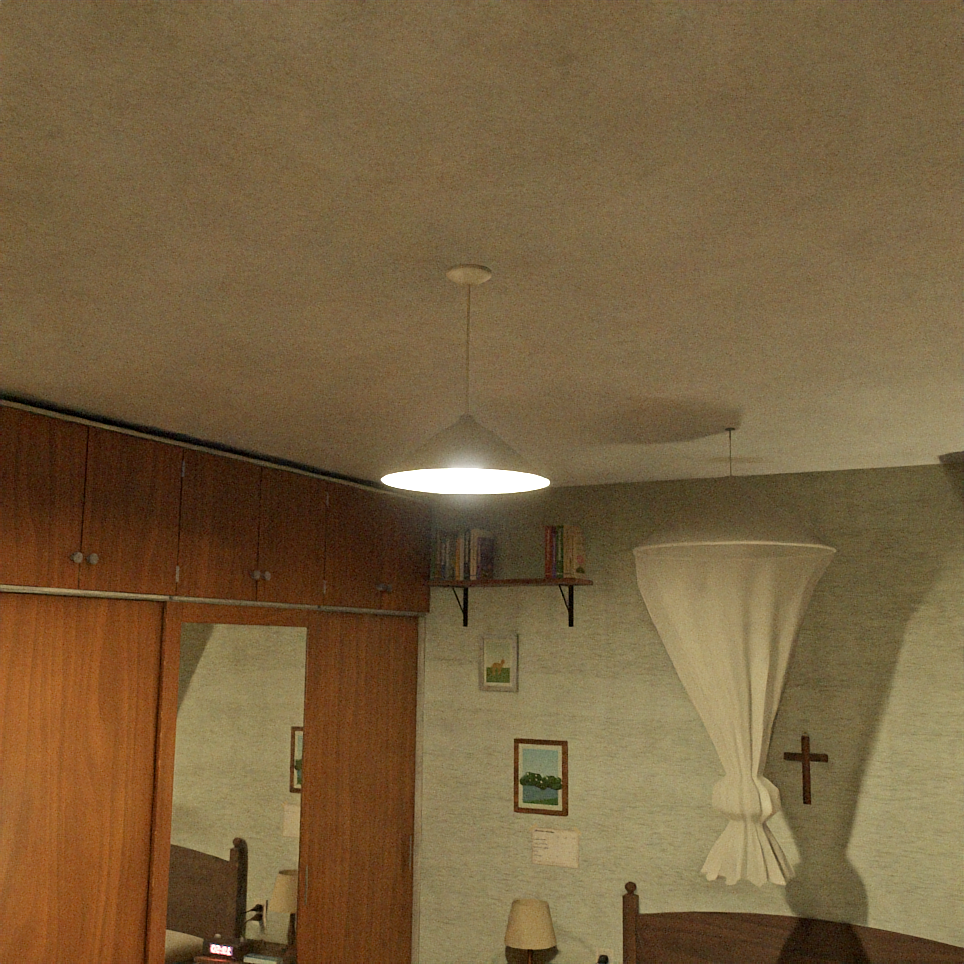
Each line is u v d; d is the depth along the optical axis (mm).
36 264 2064
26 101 1443
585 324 2400
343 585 4428
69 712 3260
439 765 4885
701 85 1381
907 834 3982
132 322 2428
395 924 4700
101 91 1415
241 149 1575
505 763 4741
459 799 4818
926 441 3671
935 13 1219
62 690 3243
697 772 4358
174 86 1400
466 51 1309
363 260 2021
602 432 3588
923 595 4064
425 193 1719
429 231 1876
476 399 3136
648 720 4477
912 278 2080
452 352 2641
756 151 1561
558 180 1666
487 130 1508
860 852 4046
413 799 4880
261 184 1693
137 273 2107
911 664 4051
